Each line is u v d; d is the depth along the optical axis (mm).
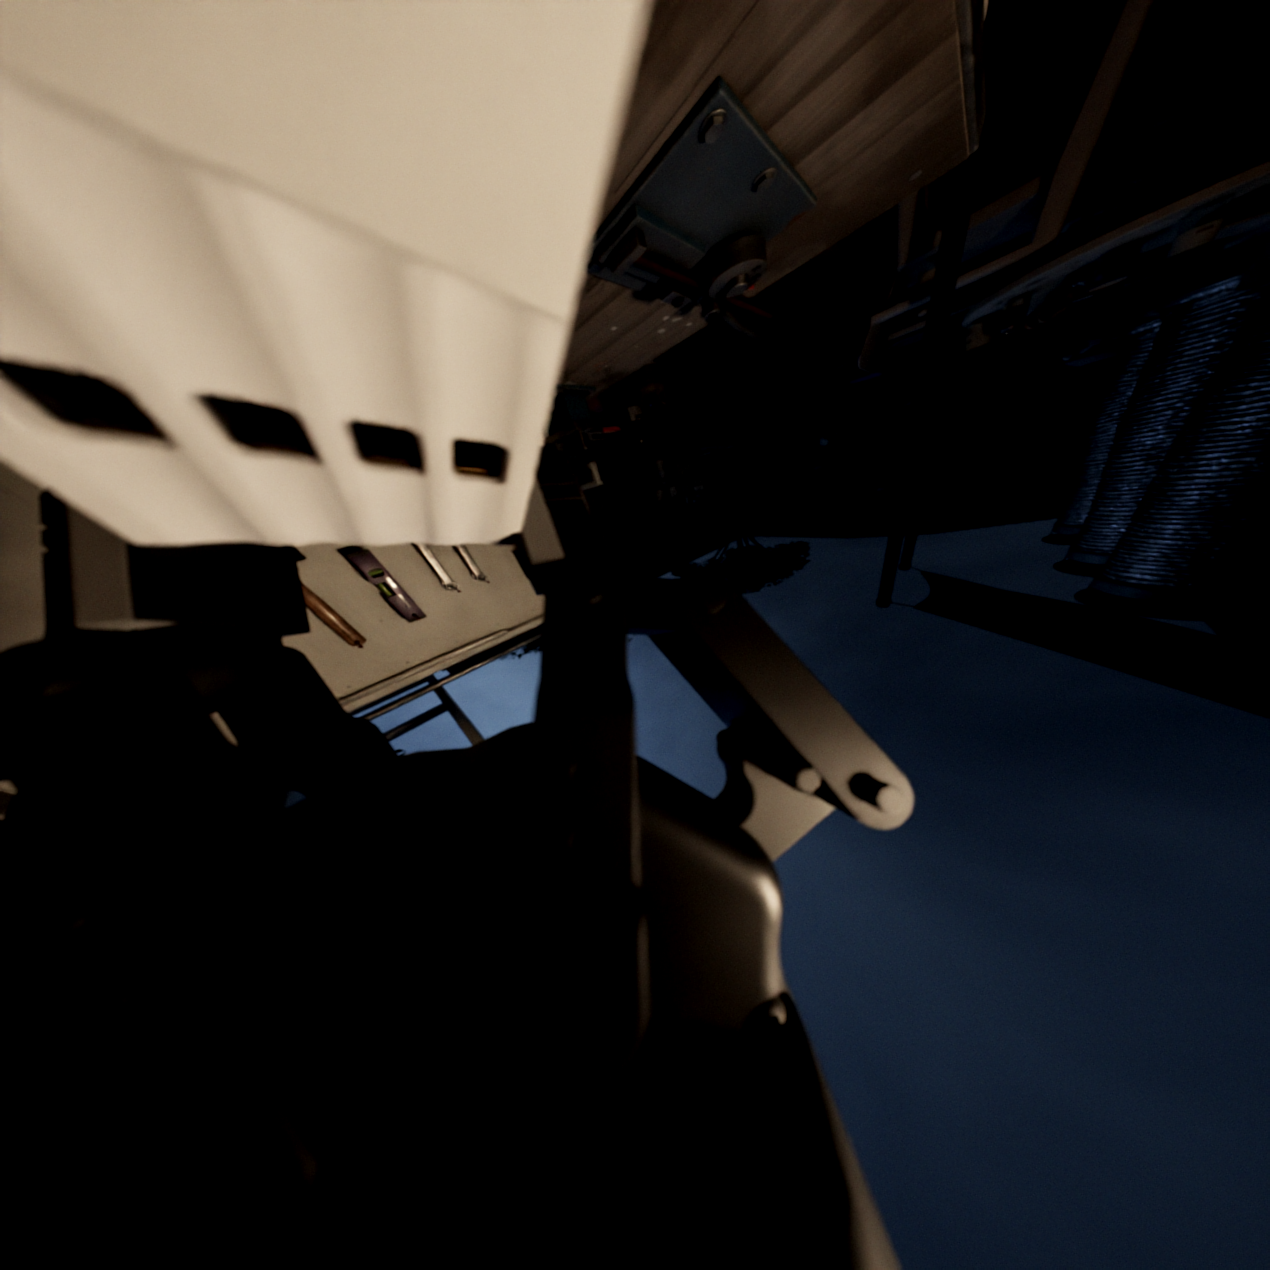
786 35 188
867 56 207
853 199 324
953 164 308
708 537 6336
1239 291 1767
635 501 5213
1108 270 903
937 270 1038
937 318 1090
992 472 5526
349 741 51
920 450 1331
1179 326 1974
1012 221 1079
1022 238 1830
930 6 190
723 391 2804
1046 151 1243
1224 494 1741
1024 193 974
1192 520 1864
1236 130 824
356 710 971
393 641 757
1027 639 1412
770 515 8155
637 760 53
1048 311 1252
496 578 899
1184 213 774
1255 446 1609
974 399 5159
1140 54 955
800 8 178
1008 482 5480
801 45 194
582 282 356
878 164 289
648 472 2986
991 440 5312
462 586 840
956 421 5426
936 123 263
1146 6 728
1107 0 806
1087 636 1314
